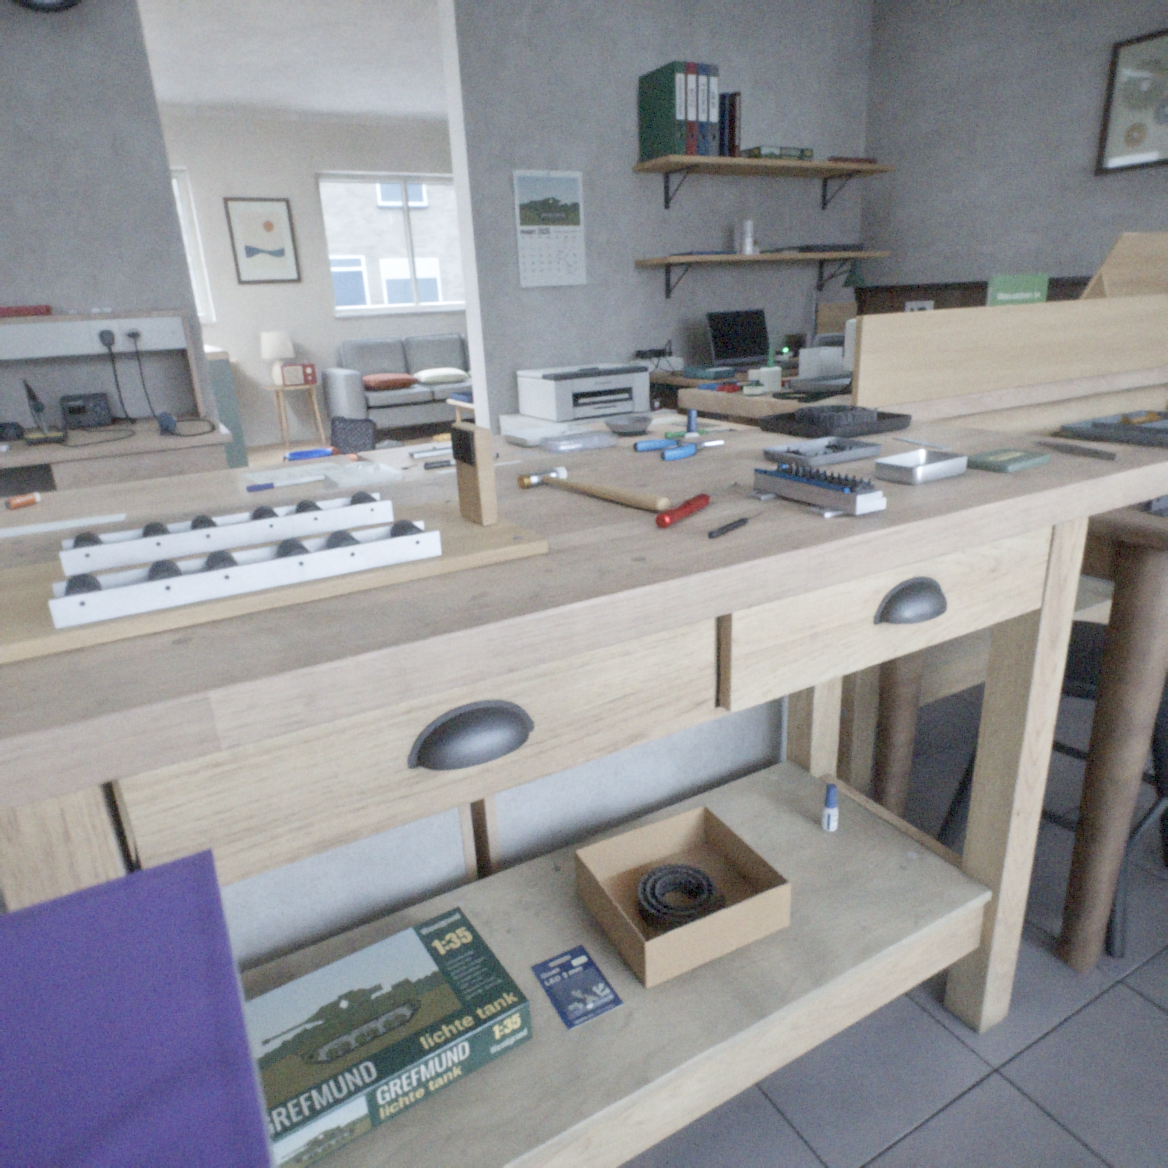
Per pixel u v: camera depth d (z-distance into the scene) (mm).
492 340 3245
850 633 811
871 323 1375
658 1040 922
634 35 3194
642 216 3419
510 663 560
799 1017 990
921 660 1501
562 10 3035
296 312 6865
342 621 563
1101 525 1078
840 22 3636
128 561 673
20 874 497
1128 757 1155
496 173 3078
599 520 788
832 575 694
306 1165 802
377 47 4919
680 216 3506
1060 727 2011
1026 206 3274
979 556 881
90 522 1093
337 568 623
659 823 1193
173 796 527
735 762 1506
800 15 3528
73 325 2380
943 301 3678
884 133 3776
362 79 5585
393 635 535
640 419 1630
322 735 566
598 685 673
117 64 2446
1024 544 916
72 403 2455
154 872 314
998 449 978
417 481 1005
